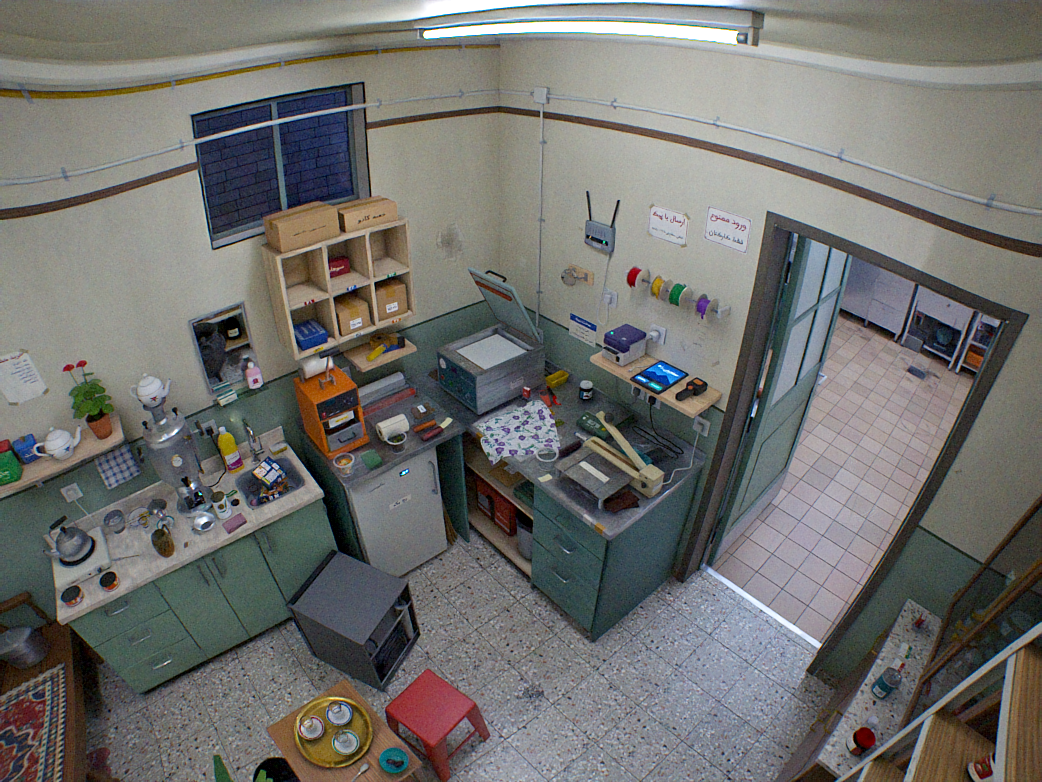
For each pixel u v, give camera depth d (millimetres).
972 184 1303
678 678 2600
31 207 1543
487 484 3261
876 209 1588
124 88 1568
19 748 1748
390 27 1923
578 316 2982
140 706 2250
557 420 2909
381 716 2408
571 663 2702
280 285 2235
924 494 1776
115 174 1701
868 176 1561
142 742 2108
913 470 3851
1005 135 1204
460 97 2616
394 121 2441
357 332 2610
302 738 1786
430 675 2212
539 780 2158
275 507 2427
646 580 2891
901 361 5307
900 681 1532
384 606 2412
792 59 1521
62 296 1743
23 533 1958
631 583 2748
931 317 5633
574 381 3191
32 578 2055
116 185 1715
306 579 2721
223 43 1445
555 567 2757
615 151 2368
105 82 1506
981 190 1291
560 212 2785
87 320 1856
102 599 1879
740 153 1903
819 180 1703
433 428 2857
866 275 5653
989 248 1330
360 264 2546
